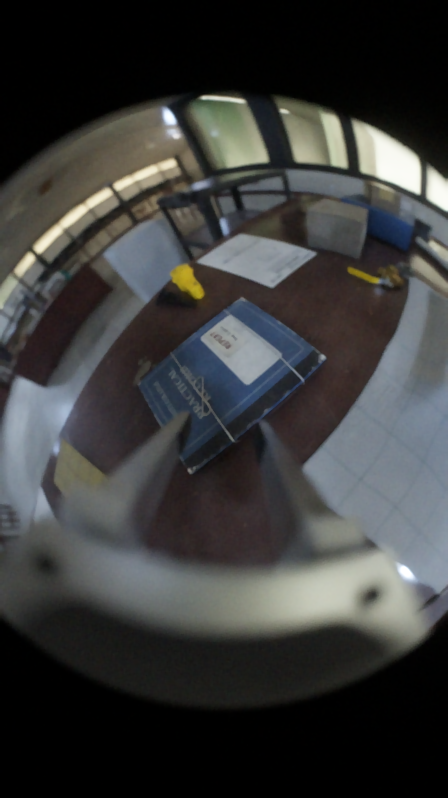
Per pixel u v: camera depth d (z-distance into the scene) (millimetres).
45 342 1961
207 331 341
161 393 326
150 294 1451
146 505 57
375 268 311
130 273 1184
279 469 74
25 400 2658
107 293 2412
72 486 361
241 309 336
